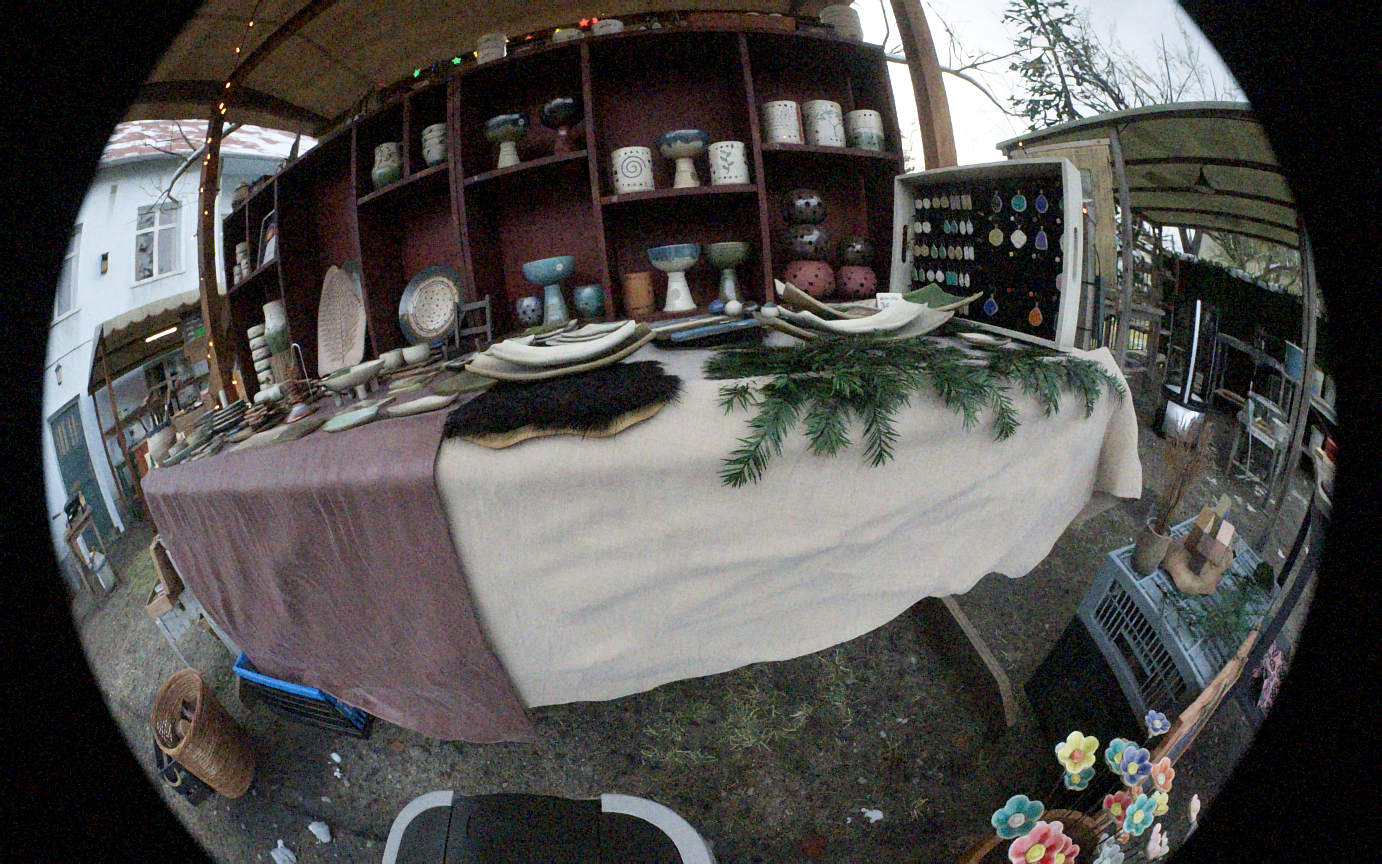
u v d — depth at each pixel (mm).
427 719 563
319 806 340
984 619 880
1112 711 405
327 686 548
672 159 858
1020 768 438
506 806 206
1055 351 469
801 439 366
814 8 987
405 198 823
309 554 394
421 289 974
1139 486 359
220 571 416
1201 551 256
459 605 424
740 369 437
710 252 899
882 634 939
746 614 452
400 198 806
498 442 353
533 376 404
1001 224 537
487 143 840
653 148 928
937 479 392
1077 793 269
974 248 615
